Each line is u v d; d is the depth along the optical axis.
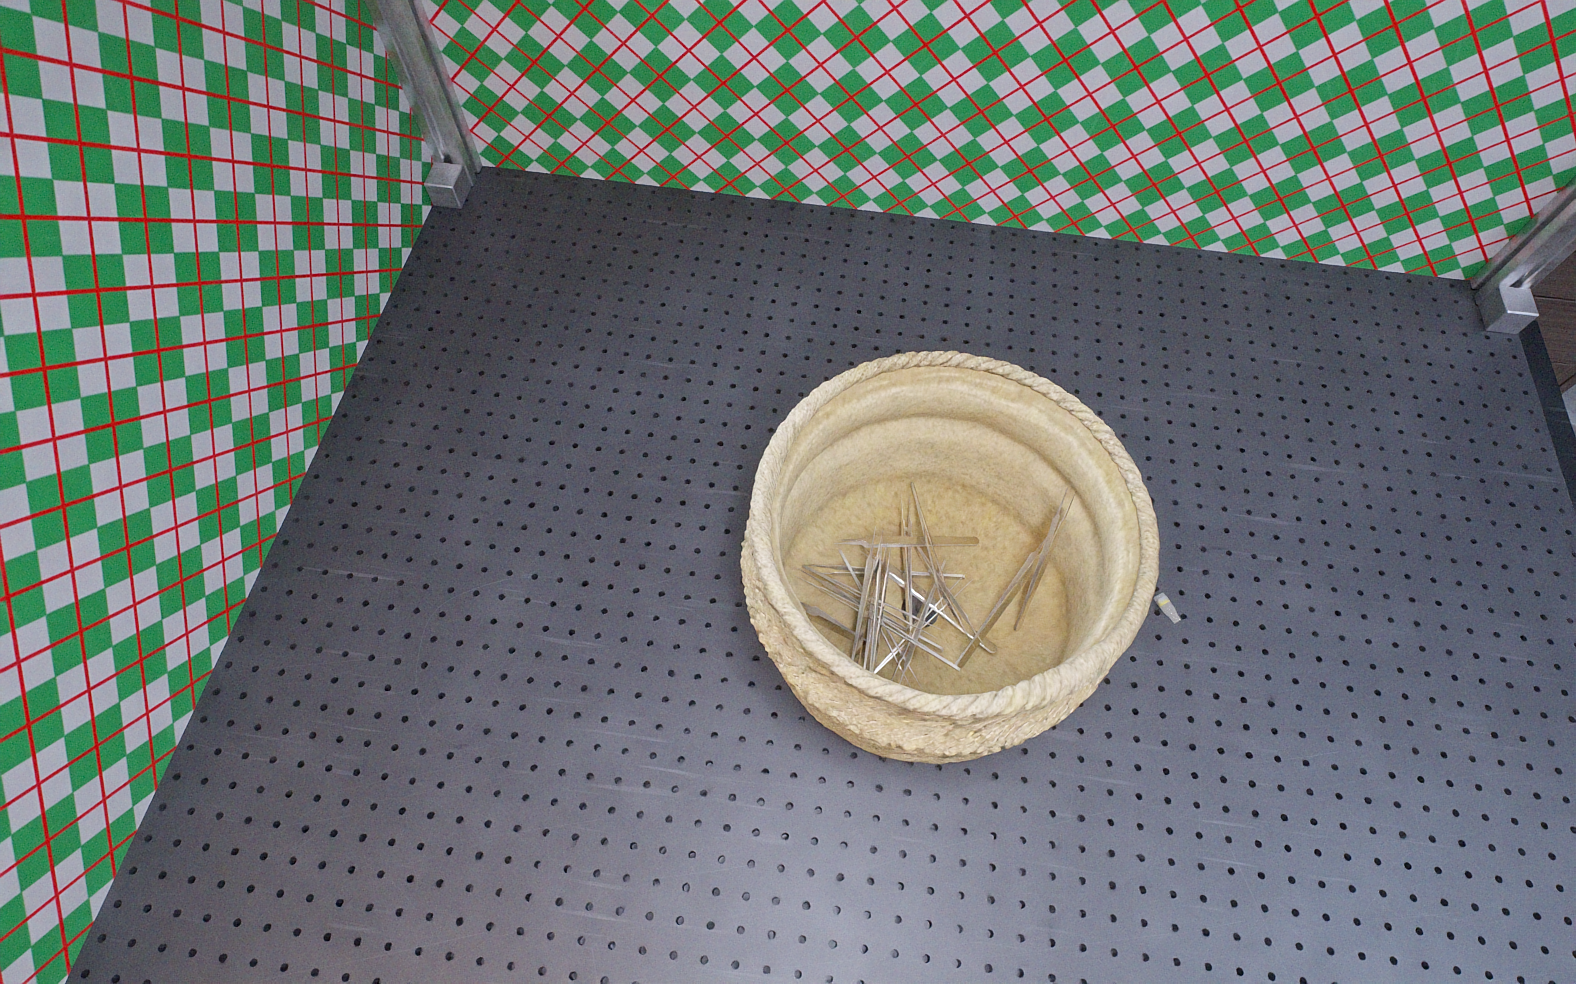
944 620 0.824
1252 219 1.031
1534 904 0.736
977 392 0.735
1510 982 0.708
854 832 0.751
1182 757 0.787
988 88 0.928
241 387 0.793
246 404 0.802
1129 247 1.079
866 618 0.779
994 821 0.758
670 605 0.845
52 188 0.586
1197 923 0.723
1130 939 0.717
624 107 1.013
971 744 0.649
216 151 0.725
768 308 1.021
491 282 1.030
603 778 0.767
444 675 0.808
